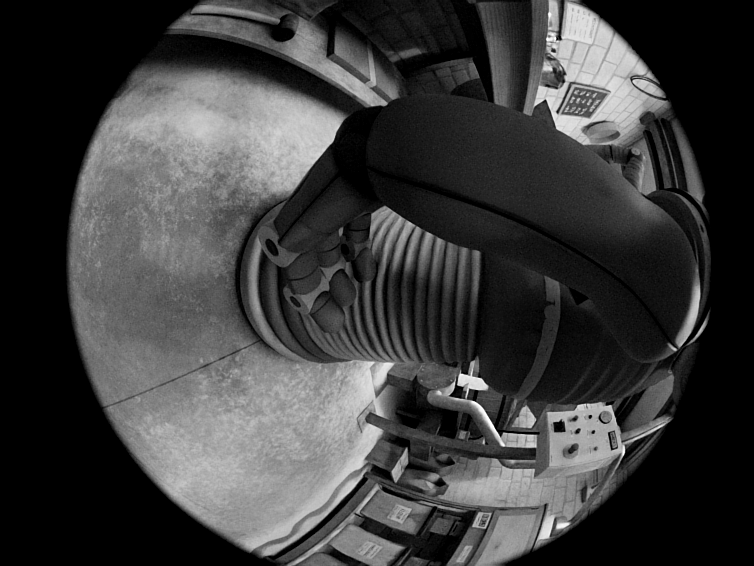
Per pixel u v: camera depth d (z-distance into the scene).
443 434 1.060
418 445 0.985
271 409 0.468
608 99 0.408
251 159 0.441
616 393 0.101
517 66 0.281
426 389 1.005
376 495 0.727
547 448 0.371
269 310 0.372
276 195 0.541
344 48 0.365
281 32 0.175
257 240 0.397
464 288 0.274
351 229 0.154
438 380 1.048
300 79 0.512
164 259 0.245
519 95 0.425
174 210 0.261
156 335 0.202
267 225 0.082
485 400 1.093
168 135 0.185
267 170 0.498
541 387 0.178
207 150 0.309
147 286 0.198
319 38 0.301
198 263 0.334
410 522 0.447
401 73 0.825
